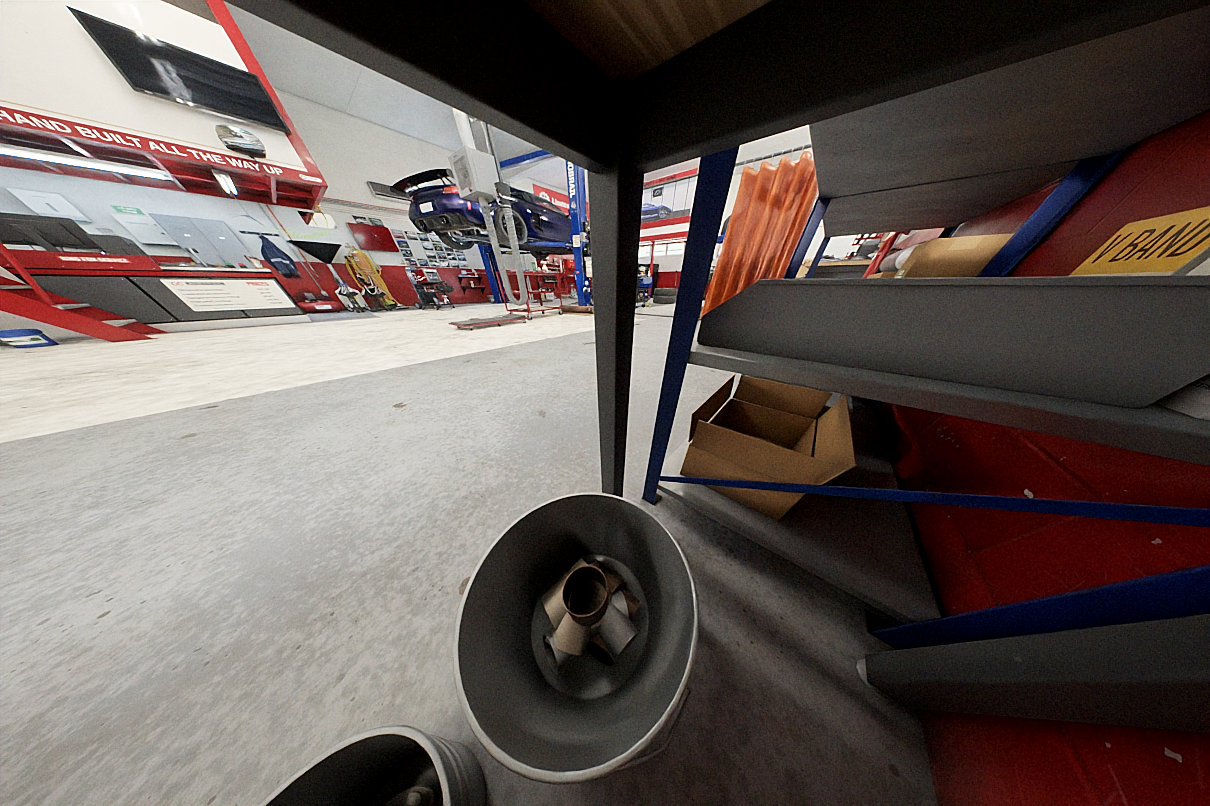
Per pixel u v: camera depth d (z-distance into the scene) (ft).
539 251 22.100
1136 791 0.592
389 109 13.568
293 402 3.829
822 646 1.261
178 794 0.893
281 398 3.961
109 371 5.153
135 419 3.344
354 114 13.975
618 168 0.659
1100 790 0.631
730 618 1.366
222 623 1.342
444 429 3.128
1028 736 0.775
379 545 1.743
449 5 0.356
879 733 1.017
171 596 1.457
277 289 10.568
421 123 14.751
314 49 10.092
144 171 9.214
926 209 2.788
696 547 1.733
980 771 0.828
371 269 16.341
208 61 7.902
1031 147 1.522
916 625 1.115
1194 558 0.673
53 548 1.719
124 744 0.990
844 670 1.183
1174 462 0.785
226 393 4.137
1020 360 0.670
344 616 1.371
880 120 1.274
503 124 0.484
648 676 0.953
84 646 1.256
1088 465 0.970
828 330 0.890
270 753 0.971
